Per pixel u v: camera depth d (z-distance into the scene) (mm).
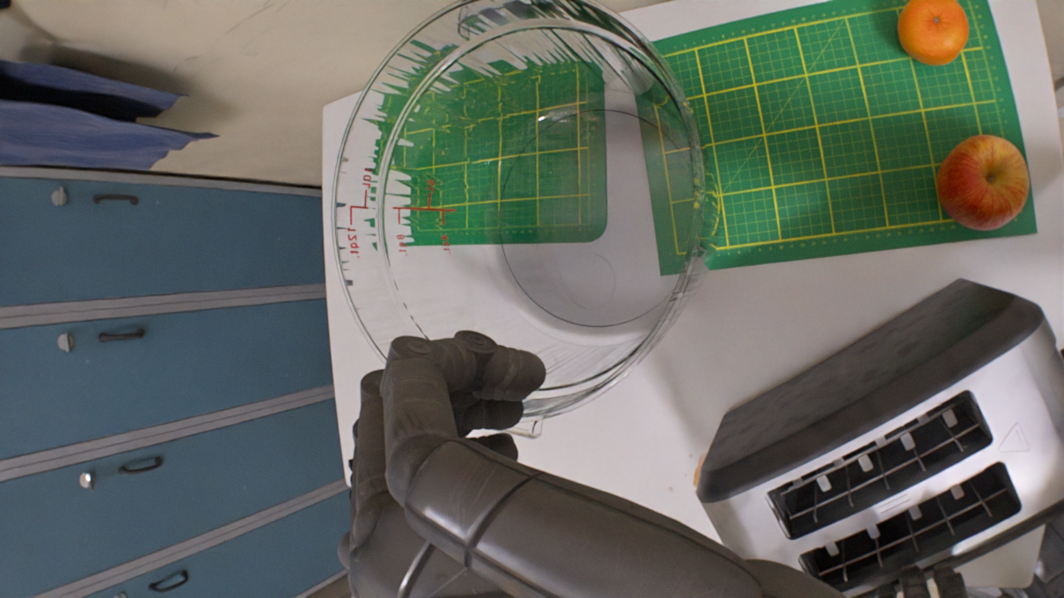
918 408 259
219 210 1177
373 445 115
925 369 263
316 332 1449
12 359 737
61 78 410
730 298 482
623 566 74
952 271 380
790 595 72
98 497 866
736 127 465
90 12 375
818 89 424
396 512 93
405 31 557
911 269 399
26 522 720
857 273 423
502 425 171
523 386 142
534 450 598
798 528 312
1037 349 225
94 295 898
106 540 865
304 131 914
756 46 448
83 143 502
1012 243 351
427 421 98
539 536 77
